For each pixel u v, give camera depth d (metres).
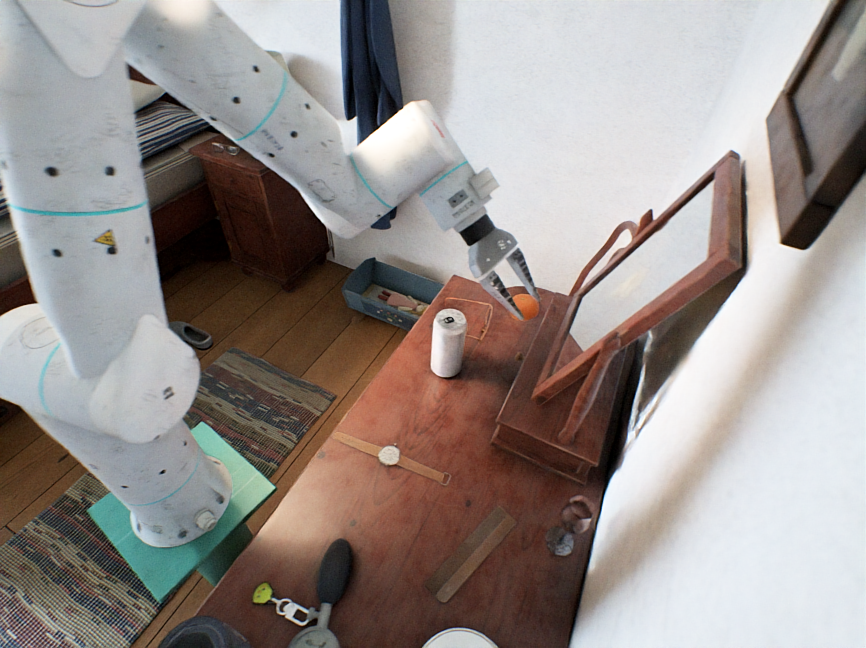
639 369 0.921
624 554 0.543
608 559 0.606
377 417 0.884
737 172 0.636
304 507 0.753
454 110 1.721
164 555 0.710
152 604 1.363
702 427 0.445
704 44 1.264
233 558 0.886
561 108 1.540
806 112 0.450
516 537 0.730
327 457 0.819
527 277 0.790
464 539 0.725
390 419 0.882
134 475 0.596
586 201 1.703
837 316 0.285
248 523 1.553
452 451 0.837
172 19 0.421
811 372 0.290
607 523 0.690
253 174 1.919
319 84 1.927
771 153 0.486
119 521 0.745
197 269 2.534
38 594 1.375
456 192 0.697
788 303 0.361
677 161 1.477
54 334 0.475
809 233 0.352
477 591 0.672
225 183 2.046
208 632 0.510
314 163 0.562
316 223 2.372
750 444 0.335
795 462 0.271
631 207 1.639
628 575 0.499
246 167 1.877
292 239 2.238
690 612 0.329
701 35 1.255
